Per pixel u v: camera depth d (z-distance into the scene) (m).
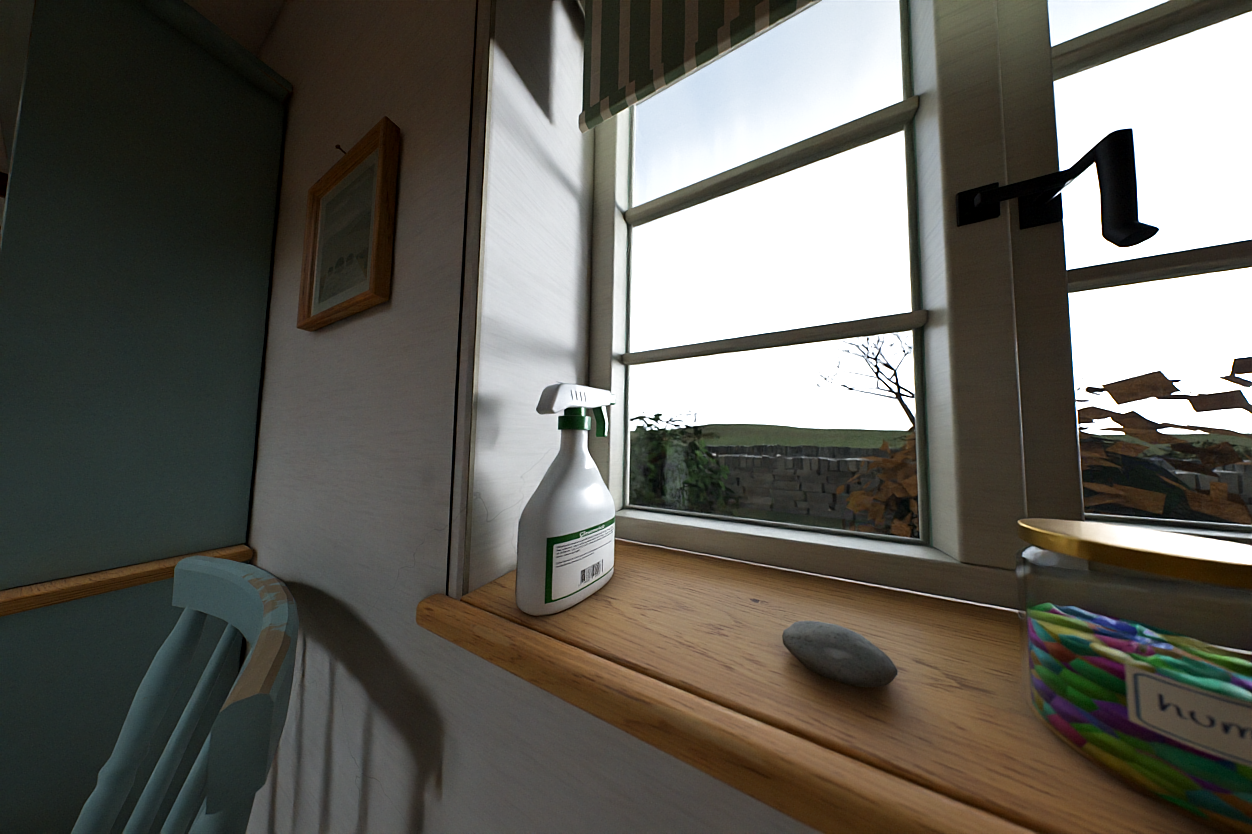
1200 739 0.103
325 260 0.413
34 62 0.367
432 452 0.285
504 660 0.195
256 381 0.527
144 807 0.290
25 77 0.362
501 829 0.220
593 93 0.379
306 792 0.367
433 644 0.268
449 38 0.316
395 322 0.332
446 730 0.254
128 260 0.421
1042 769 0.122
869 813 0.109
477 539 0.271
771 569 0.314
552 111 0.375
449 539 0.272
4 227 0.352
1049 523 0.152
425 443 0.291
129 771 0.321
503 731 0.224
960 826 0.103
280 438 0.479
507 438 0.304
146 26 0.434
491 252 0.288
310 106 0.510
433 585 0.273
